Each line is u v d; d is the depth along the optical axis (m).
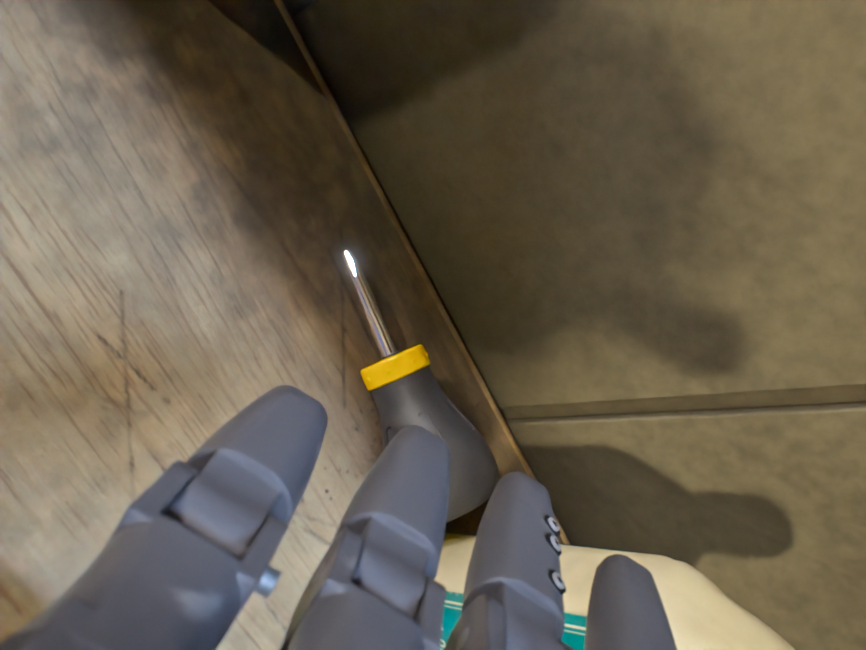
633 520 0.357
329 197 0.305
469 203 0.309
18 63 0.230
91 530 0.230
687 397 0.305
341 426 0.297
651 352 0.297
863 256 0.230
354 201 0.314
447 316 0.344
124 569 0.063
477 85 0.276
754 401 0.288
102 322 0.239
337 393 0.297
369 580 0.086
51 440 0.225
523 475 0.130
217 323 0.266
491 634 0.089
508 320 0.333
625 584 0.118
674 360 0.292
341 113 0.315
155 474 0.245
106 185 0.245
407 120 0.304
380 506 0.098
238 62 0.283
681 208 0.256
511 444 0.363
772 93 0.220
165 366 0.251
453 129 0.293
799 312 0.252
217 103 0.275
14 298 0.223
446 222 0.322
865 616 0.307
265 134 0.288
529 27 0.252
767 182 0.235
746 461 0.299
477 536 0.118
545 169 0.279
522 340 0.334
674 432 0.312
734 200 0.244
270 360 0.278
